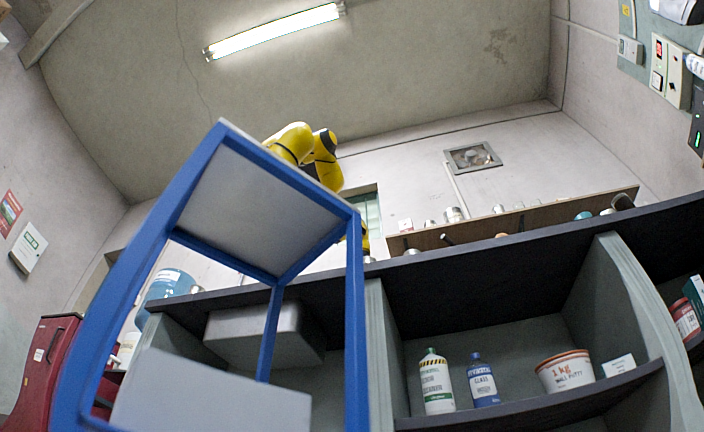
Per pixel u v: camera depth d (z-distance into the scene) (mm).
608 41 1513
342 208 680
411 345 1330
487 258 952
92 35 1986
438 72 2450
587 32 1694
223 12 2059
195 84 2448
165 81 2402
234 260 814
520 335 1221
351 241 640
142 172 3058
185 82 2427
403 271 988
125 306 550
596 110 1898
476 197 1894
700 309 724
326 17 2078
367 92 2573
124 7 1891
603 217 870
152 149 2871
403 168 2335
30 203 2050
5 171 1696
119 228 3030
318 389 1292
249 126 2762
